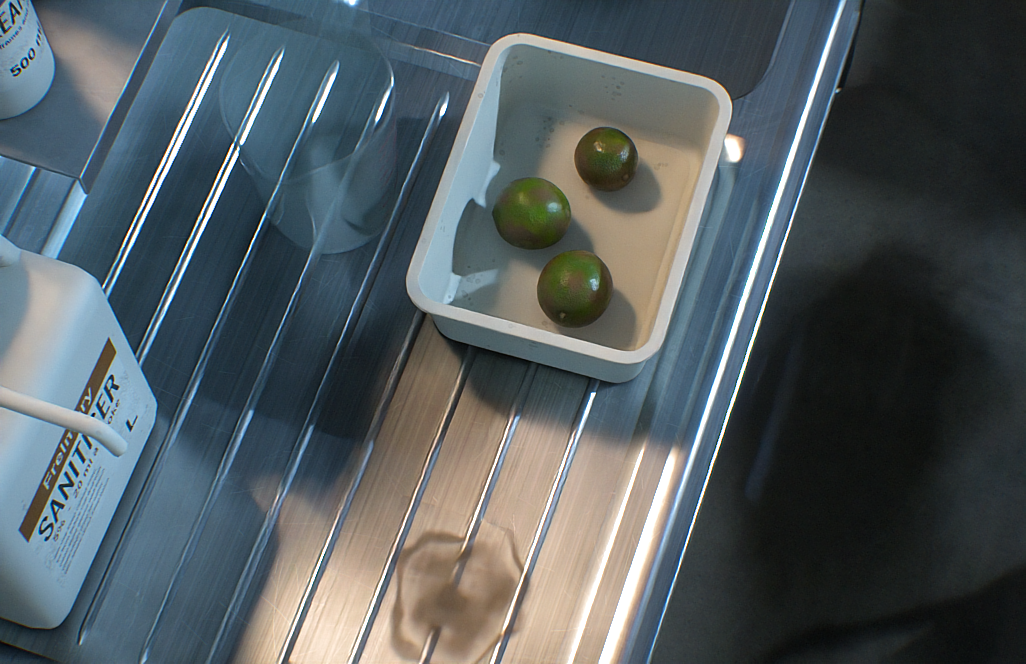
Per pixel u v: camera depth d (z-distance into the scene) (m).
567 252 1.445
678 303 1.476
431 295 1.445
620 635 1.366
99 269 1.504
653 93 1.486
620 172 1.476
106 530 1.418
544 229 1.453
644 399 1.445
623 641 1.364
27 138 1.231
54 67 1.246
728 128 1.528
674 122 1.507
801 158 1.729
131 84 1.253
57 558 1.318
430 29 1.574
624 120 1.524
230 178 1.532
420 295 1.400
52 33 1.262
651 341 1.380
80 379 1.266
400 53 1.570
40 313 1.237
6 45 1.174
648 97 1.492
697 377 1.444
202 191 1.528
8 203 1.505
